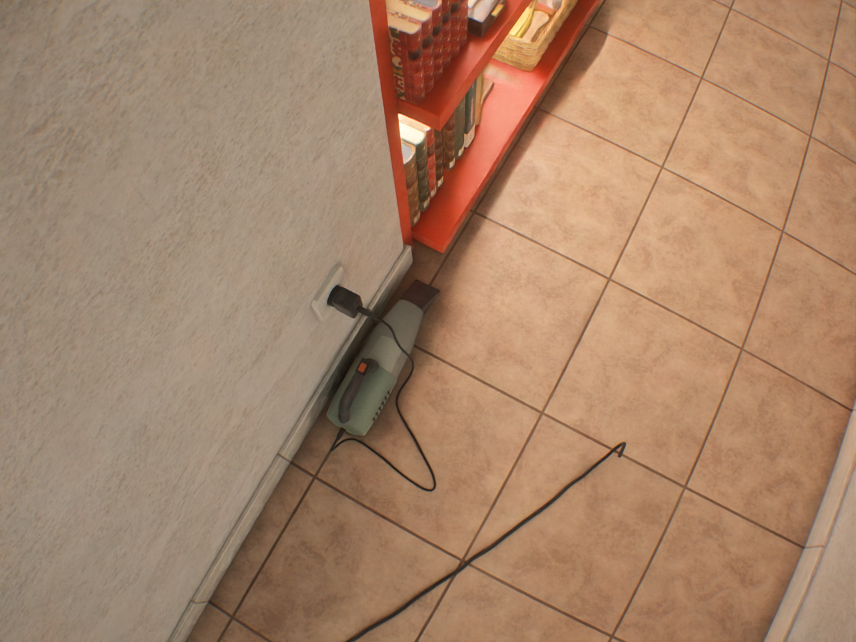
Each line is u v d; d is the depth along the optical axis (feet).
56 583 2.296
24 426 1.790
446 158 4.722
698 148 5.251
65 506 2.175
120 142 1.673
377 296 4.569
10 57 1.184
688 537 4.255
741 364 4.645
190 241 2.242
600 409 4.560
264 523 4.333
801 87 5.498
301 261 3.204
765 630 4.011
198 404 2.877
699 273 4.882
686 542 4.244
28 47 1.216
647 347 4.699
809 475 4.360
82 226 1.688
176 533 3.261
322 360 4.208
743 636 4.007
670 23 5.723
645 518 4.308
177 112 1.837
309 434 4.531
